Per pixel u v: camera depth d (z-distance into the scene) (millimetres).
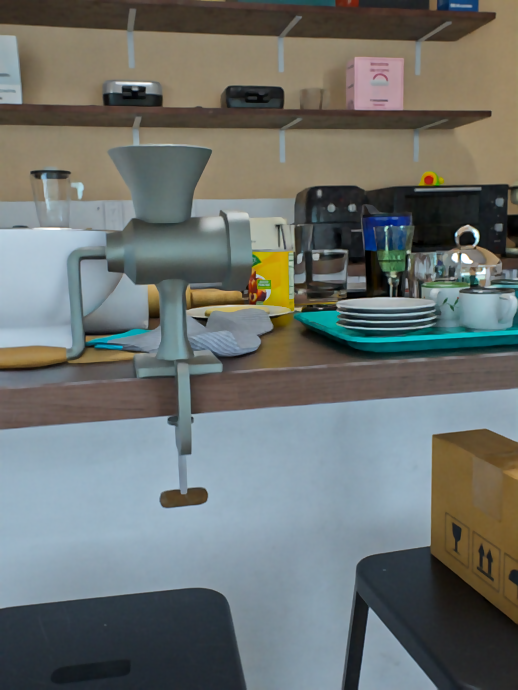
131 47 2891
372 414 986
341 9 2724
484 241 2844
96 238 669
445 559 809
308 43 3051
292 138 3100
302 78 3069
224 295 1119
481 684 604
